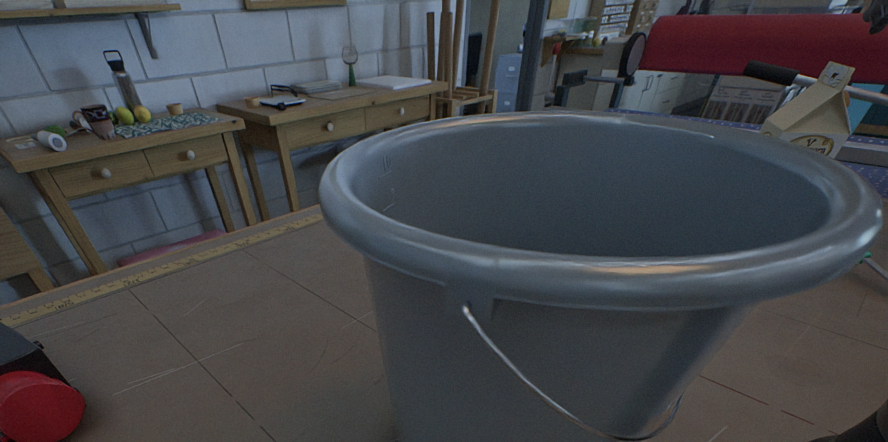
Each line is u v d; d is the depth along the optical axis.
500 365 0.199
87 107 1.506
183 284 0.718
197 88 1.967
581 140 0.313
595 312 0.164
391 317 0.232
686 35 1.285
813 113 0.479
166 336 0.606
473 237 0.368
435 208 0.336
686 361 0.197
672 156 0.284
